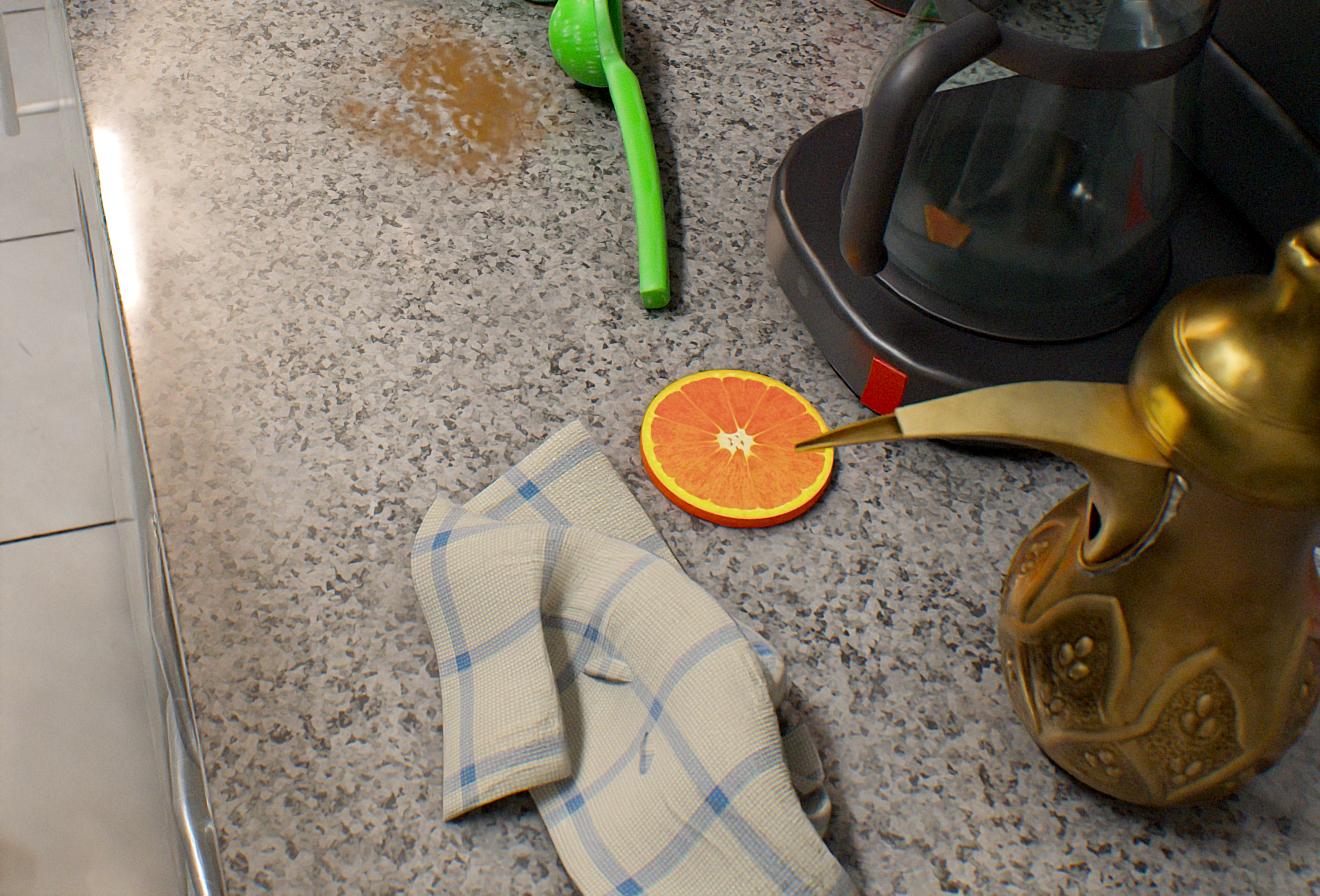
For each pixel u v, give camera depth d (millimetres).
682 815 619
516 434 785
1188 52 713
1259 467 559
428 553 707
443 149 912
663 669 650
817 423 786
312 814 659
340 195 887
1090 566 633
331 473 767
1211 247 820
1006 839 659
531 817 660
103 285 1030
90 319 1570
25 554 1834
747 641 647
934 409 581
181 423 784
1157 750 628
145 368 805
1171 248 819
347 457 774
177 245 860
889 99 697
